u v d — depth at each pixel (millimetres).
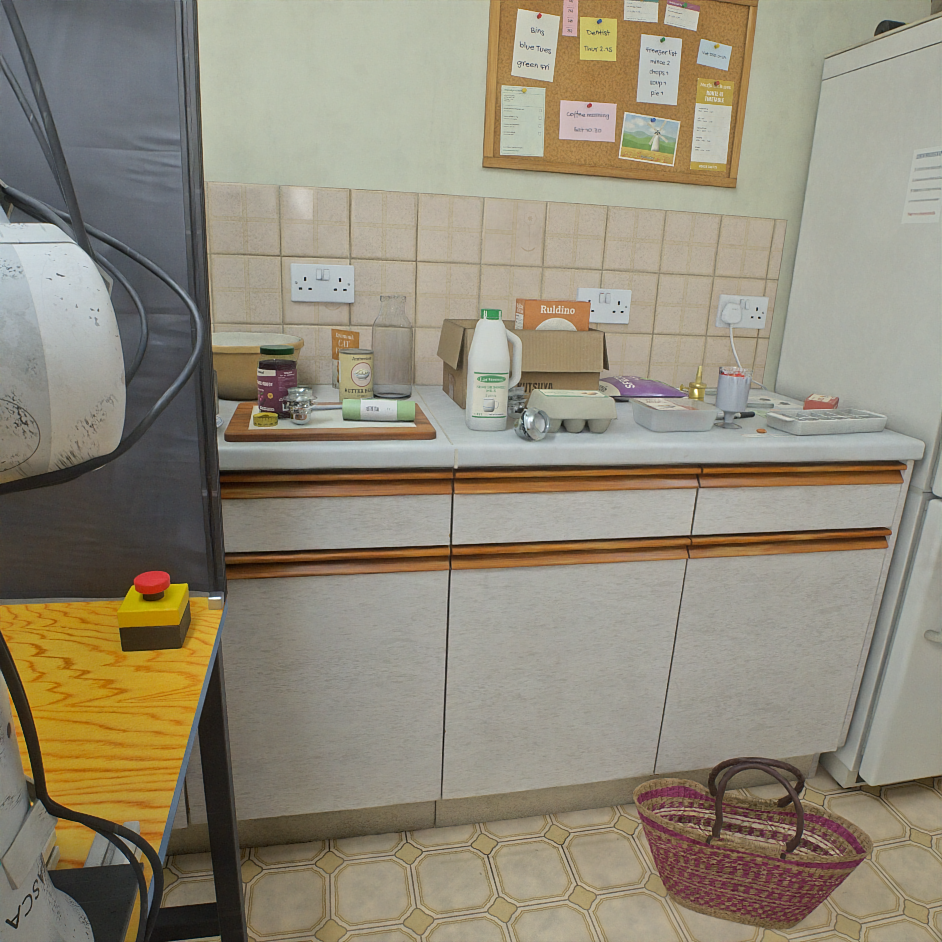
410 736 1369
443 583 1284
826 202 1683
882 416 1463
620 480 1300
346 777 1368
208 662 794
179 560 945
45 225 331
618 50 1592
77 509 886
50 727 669
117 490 890
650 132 1662
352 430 1200
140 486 901
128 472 889
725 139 1702
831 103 1651
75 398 306
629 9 1570
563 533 1304
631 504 1314
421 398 1571
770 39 1662
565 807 1588
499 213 1652
